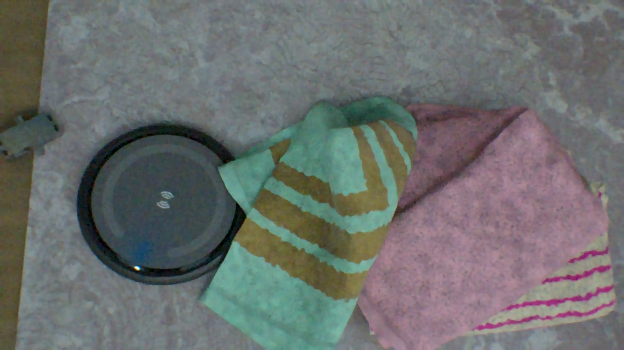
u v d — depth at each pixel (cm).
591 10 52.0
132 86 43.3
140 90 43.4
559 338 42.9
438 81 47.5
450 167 40.9
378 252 37.9
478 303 37.6
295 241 40.5
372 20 48.2
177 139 41.5
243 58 45.4
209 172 41.2
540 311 40.3
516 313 40.2
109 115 42.4
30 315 37.9
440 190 38.7
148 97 43.3
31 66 42.7
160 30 45.0
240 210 40.9
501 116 42.3
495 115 42.5
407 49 47.9
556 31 50.8
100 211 39.3
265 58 45.7
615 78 50.3
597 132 48.5
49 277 38.7
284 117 44.5
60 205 40.1
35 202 39.9
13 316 37.8
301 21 47.1
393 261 38.4
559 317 40.7
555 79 49.3
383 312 38.6
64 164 40.9
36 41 43.3
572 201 38.6
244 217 40.8
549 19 51.0
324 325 38.0
